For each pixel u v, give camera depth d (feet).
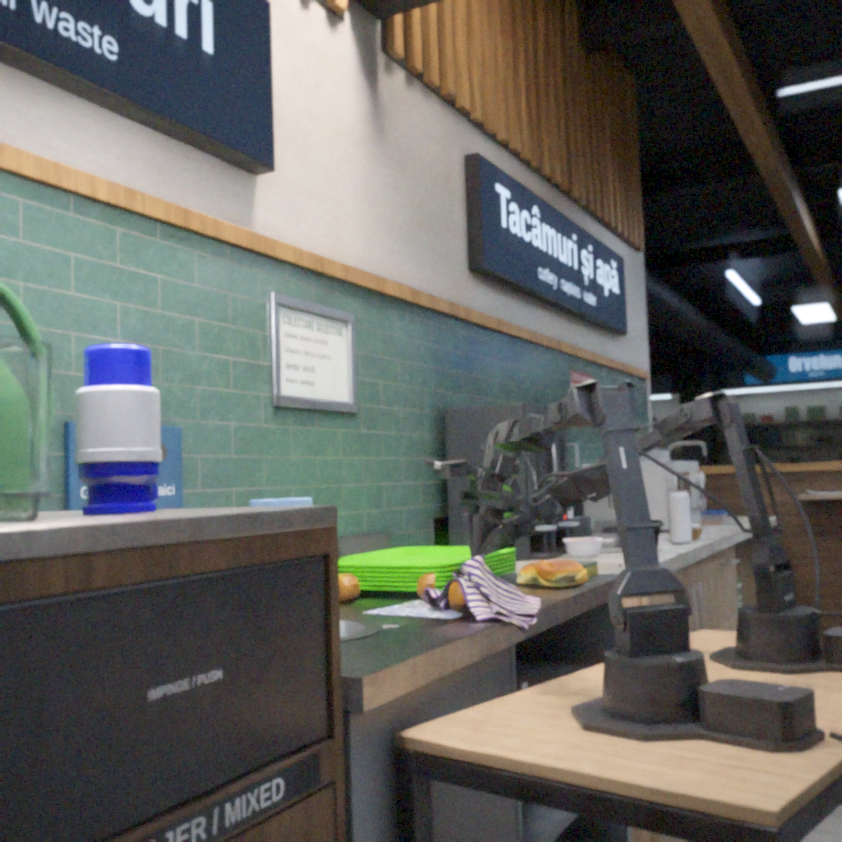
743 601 12.946
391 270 8.228
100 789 2.497
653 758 3.318
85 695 2.468
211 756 2.891
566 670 6.674
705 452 14.092
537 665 6.888
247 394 6.276
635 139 16.119
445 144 9.406
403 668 3.808
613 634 6.780
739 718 3.465
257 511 3.133
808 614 4.770
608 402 4.126
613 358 14.388
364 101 7.993
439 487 8.743
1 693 2.244
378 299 7.943
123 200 5.317
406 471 8.190
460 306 9.320
